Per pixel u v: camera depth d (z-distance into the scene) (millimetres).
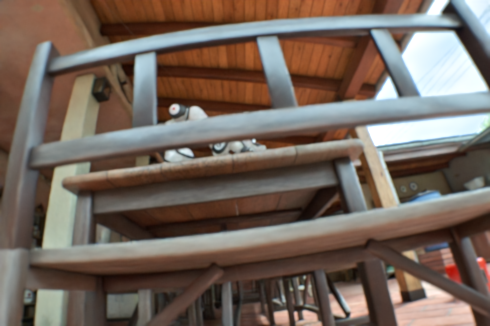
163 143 442
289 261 648
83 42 1920
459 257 603
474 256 586
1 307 342
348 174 885
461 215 472
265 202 1318
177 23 2564
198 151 4939
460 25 504
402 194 5980
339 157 926
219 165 884
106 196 943
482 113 438
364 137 2527
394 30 517
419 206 406
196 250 409
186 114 1688
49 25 1728
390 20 516
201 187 930
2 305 343
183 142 441
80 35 1857
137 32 2607
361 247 645
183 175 924
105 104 2628
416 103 441
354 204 838
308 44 2557
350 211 833
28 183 444
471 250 594
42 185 3827
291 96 463
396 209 408
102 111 2721
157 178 922
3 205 411
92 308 615
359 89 2821
